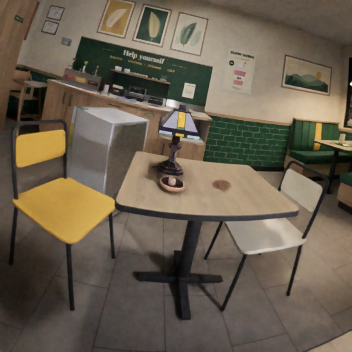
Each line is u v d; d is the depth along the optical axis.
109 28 2.887
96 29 2.844
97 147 1.182
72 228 0.549
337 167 2.709
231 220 0.574
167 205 0.581
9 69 1.683
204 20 3.219
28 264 0.489
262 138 3.083
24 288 0.367
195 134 0.886
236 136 3.005
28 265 0.484
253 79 3.218
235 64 3.201
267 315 0.510
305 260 0.925
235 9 3.357
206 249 1.041
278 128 3.168
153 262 0.828
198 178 0.878
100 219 0.684
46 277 0.472
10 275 0.386
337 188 2.300
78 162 1.198
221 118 3.007
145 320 0.434
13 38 1.678
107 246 0.852
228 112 3.053
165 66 2.957
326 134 3.215
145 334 0.368
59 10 2.748
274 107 3.222
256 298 0.626
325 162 2.632
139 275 0.680
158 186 0.710
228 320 0.487
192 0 3.239
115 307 0.460
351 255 0.899
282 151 3.115
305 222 1.457
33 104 2.422
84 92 2.105
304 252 1.017
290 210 0.635
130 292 0.569
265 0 2.834
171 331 0.403
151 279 0.668
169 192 0.680
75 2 2.831
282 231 0.815
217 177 0.930
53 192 0.725
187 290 0.628
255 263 0.923
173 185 0.708
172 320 0.460
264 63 3.313
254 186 0.866
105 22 2.887
